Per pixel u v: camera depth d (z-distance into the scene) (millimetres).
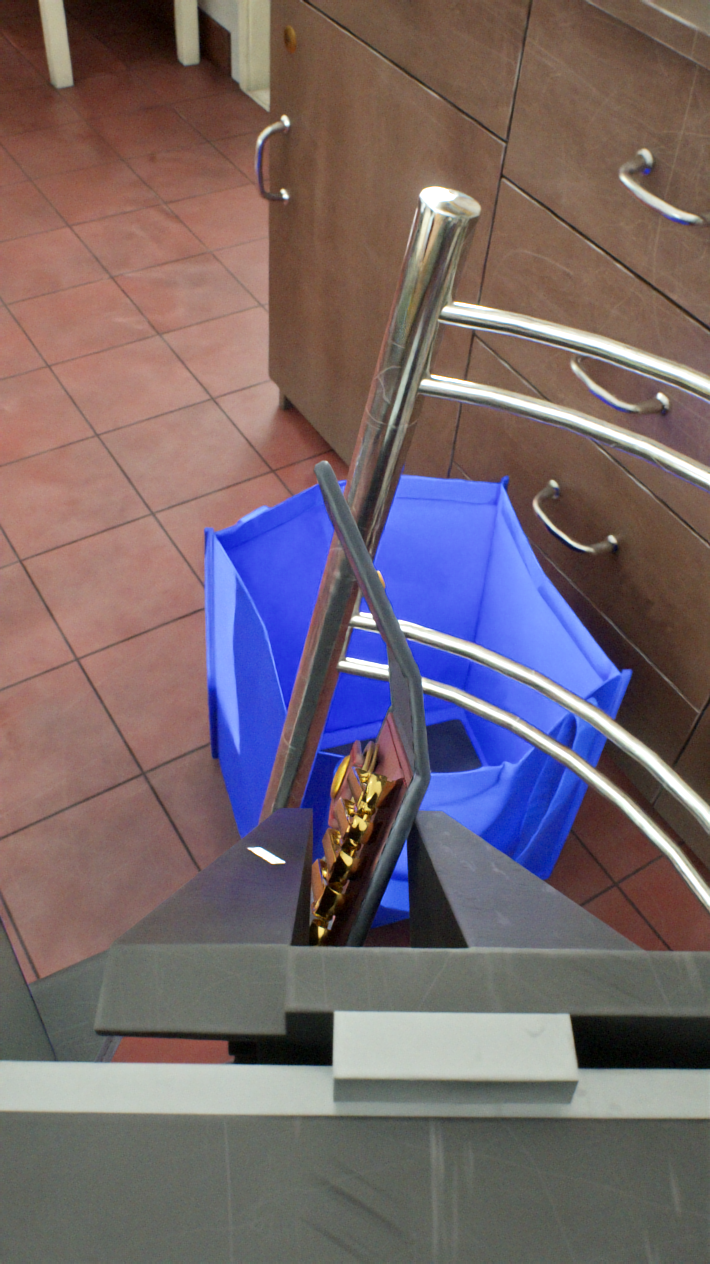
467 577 1175
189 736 1300
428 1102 100
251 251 2013
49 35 2310
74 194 2104
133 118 2329
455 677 1317
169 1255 89
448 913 132
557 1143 97
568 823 1110
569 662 998
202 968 109
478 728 1309
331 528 1121
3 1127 96
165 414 1688
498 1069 97
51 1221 91
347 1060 97
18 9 2671
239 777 1128
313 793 888
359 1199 93
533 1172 95
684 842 1253
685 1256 90
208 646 1111
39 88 2394
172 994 107
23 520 1516
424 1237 91
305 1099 100
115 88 2419
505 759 1239
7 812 1216
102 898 1157
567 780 933
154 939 113
